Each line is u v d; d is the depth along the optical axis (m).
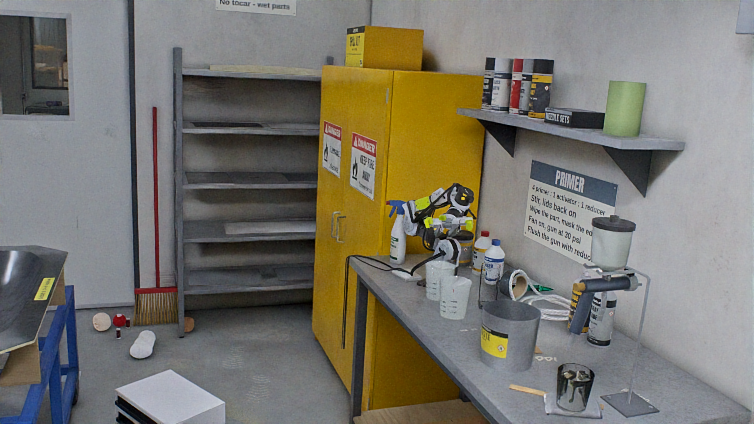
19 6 3.661
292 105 4.204
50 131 3.870
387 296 2.222
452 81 2.701
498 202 2.729
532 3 2.452
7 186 3.861
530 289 2.335
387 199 2.729
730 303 1.626
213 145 4.098
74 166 3.961
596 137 1.783
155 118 3.915
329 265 3.531
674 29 1.784
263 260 4.383
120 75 3.928
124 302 4.253
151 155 3.988
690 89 1.737
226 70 3.683
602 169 2.092
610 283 1.528
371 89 2.811
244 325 4.107
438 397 3.052
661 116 1.841
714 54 1.657
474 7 2.891
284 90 4.164
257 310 4.364
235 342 3.855
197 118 4.027
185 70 3.523
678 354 1.795
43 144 3.874
